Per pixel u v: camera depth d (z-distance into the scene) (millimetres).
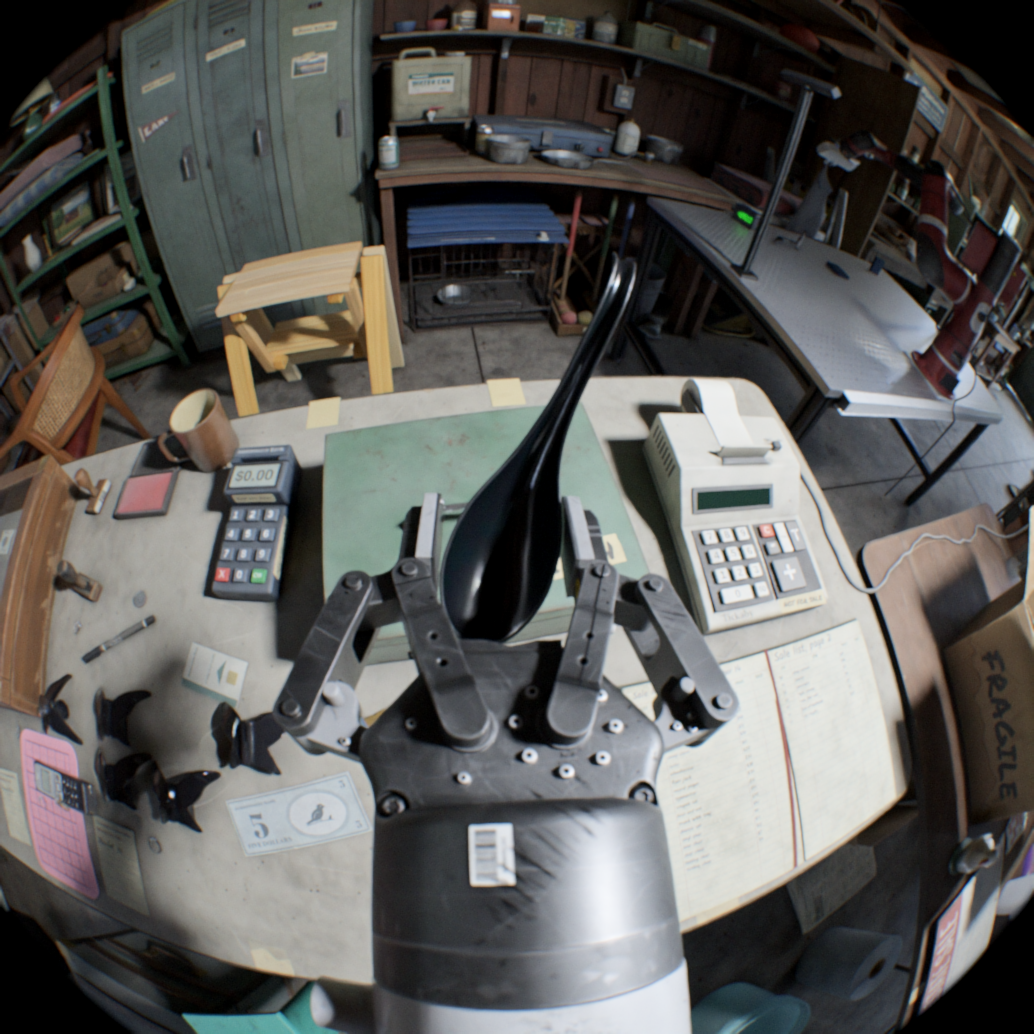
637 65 1163
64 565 363
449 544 172
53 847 199
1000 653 336
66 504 461
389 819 81
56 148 459
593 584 148
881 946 407
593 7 911
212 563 473
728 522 521
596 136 1258
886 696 434
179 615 433
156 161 811
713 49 965
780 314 861
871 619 496
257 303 897
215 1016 161
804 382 815
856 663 450
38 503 385
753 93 1066
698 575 482
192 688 390
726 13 669
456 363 1762
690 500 509
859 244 1475
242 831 318
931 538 587
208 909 252
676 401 674
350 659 130
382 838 78
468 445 476
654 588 147
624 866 66
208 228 1173
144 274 1201
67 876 183
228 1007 290
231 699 393
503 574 192
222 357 1739
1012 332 2568
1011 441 2356
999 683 327
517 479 190
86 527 472
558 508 182
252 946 239
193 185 985
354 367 1721
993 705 330
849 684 435
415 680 120
